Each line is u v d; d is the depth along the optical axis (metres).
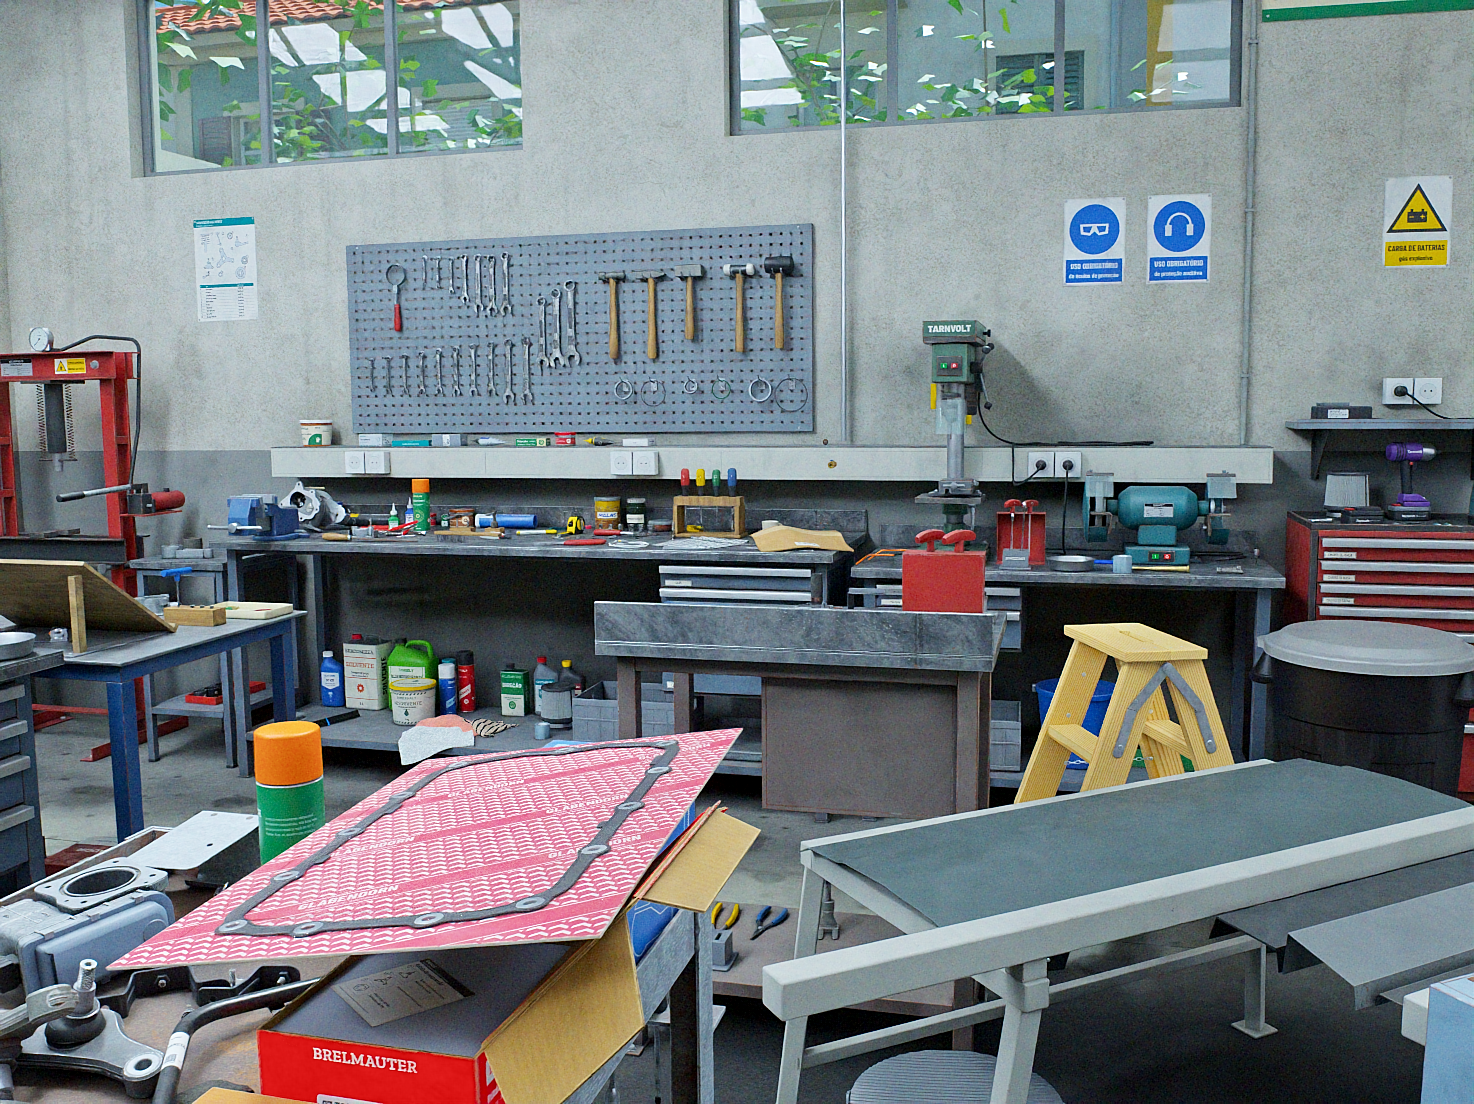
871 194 4.593
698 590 4.220
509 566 5.116
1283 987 2.993
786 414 4.741
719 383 4.791
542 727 4.635
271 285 5.250
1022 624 4.144
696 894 0.784
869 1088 1.940
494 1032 0.792
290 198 5.185
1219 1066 2.641
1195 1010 2.889
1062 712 3.402
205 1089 0.927
